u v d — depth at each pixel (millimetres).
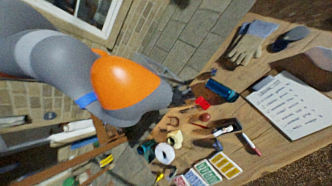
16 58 130
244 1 966
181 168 632
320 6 657
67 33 1028
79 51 172
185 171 614
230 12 1053
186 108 625
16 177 1792
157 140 766
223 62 497
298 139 323
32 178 793
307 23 703
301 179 707
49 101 1363
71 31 1037
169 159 630
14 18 164
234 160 453
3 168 1427
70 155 2666
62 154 2382
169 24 1599
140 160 2003
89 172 4344
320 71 296
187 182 598
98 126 1676
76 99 174
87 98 185
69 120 1852
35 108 1280
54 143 1995
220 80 507
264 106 389
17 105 1105
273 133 371
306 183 687
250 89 423
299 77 328
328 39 284
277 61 367
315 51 284
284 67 354
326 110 284
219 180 476
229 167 452
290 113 339
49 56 135
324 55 266
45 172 872
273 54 374
